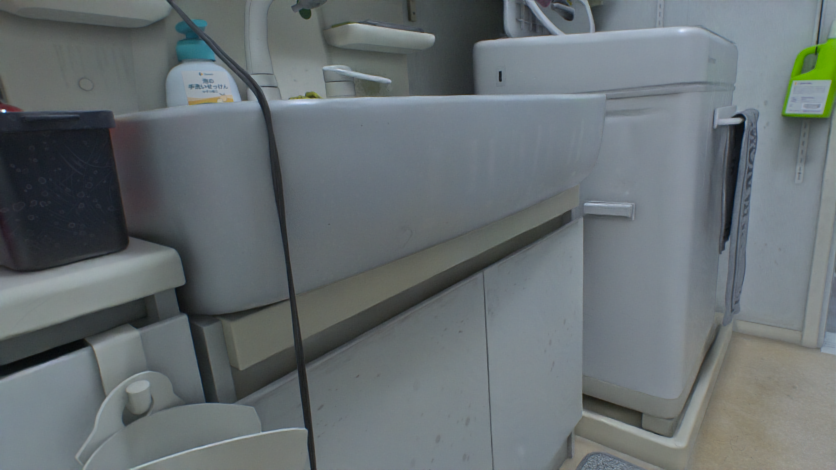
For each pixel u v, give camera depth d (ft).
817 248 4.564
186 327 1.150
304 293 1.369
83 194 1.034
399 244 1.414
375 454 1.667
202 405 1.155
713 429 3.716
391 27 3.179
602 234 3.423
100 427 0.961
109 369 1.017
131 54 2.195
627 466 3.360
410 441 1.820
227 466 0.736
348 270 1.316
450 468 2.068
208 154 1.013
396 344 1.698
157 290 1.072
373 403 1.632
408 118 1.286
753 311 5.078
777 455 3.414
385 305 1.807
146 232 1.282
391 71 3.531
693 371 3.774
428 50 3.959
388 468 1.731
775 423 3.741
